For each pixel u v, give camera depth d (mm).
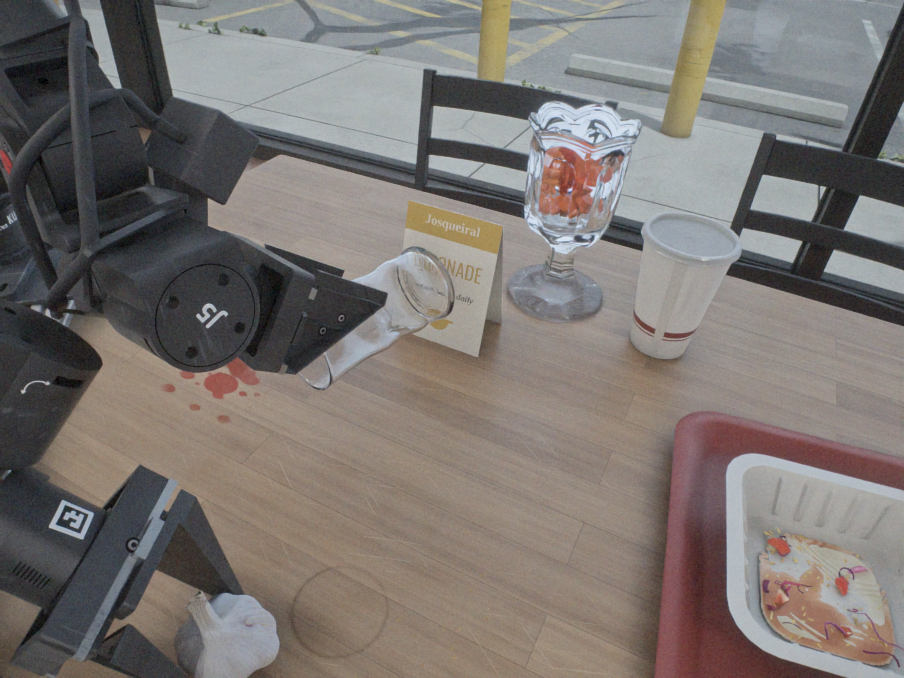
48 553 285
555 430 548
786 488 465
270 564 433
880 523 451
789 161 991
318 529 457
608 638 401
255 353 411
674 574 418
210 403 554
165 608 402
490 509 479
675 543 437
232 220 823
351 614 407
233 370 589
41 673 300
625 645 398
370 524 463
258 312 325
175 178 334
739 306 717
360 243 789
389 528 461
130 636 286
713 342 660
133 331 297
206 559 355
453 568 438
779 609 413
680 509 461
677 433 523
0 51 285
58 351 282
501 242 575
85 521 302
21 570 280
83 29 294
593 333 663
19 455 277
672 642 380
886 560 447
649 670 385
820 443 520
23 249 648
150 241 308
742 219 1053
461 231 579
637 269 771
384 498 482
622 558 449
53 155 283
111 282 295
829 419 574
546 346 641
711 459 525
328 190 906
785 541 447
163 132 329
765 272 1086
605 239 1362
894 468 502
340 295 449
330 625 400
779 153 988
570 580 434
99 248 271
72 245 287
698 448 523
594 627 407
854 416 578
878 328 696
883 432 563
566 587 429
